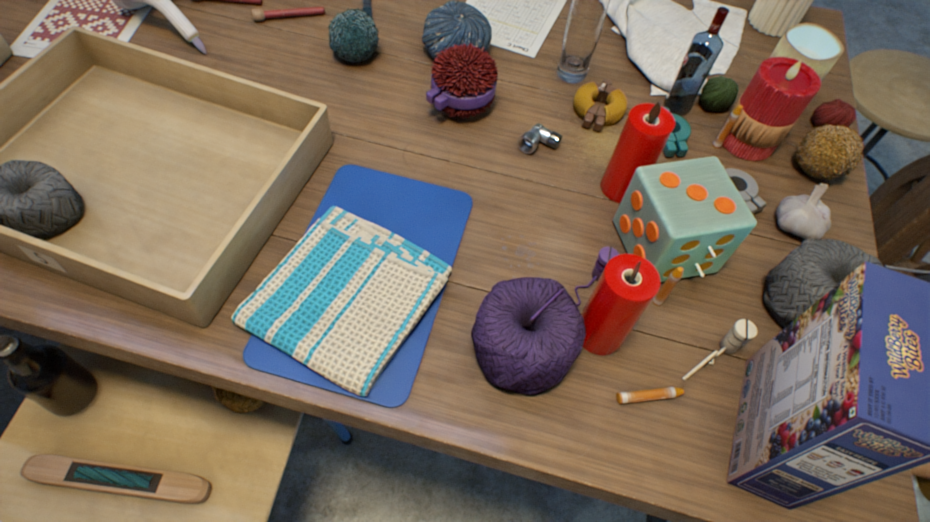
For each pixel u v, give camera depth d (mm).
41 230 647
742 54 929
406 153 776
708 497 559
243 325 611
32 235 645
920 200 977
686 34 946
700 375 627
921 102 1336
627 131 670
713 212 616
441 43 834
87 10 895
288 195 701
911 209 994
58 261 611
